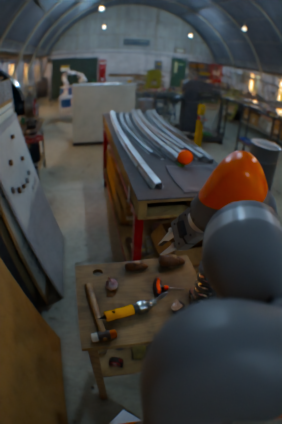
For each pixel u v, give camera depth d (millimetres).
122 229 2329
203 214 580
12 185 1565
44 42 8981
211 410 172
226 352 178
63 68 8489
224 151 5304
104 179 3517
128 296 1104
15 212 1513
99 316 971
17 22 4370
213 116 8619
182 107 5599
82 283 1147
